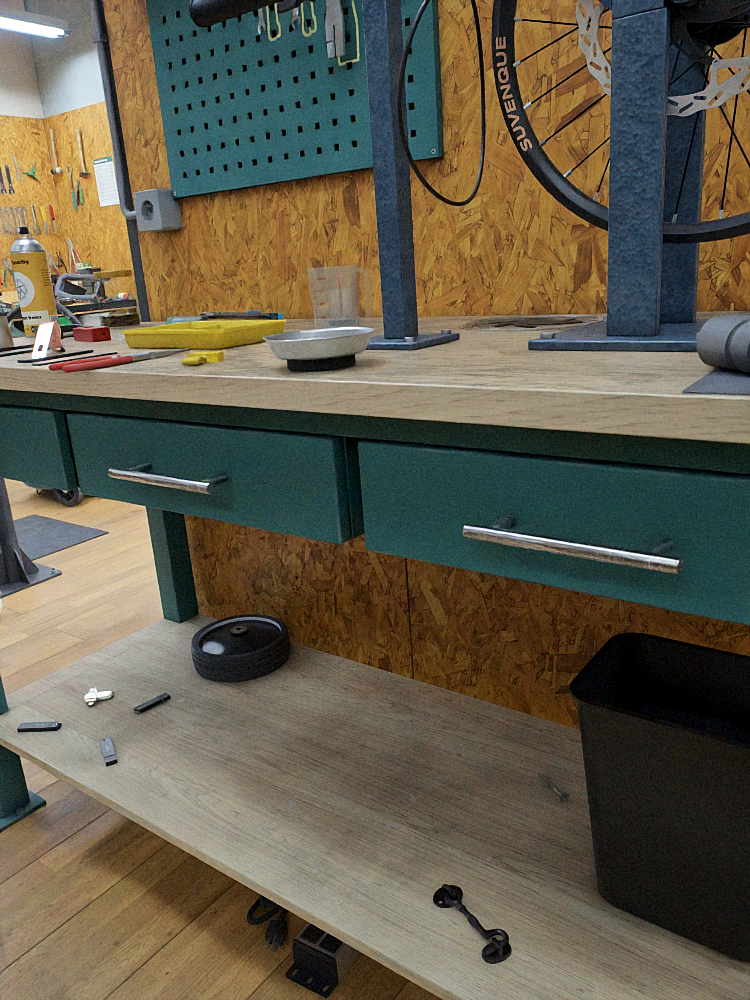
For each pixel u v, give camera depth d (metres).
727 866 0.840
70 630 2.349
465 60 1.148
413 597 1.498
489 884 1.010
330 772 1.255
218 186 1.478
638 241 0.725
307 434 0.773
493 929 0.928
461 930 0.945
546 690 1.375
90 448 0.988
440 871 1.037
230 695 1.503
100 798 1.247
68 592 2.637
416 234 1.276
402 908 0.983
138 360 0.944
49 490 3.943
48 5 5.200
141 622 2.368
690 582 0.574
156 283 1.682
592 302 1.136
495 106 1.140
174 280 1.646
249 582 1.778
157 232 1.636
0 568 2.701
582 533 0.615
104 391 0.886
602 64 0.716
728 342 0.557
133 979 1.169
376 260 1.335
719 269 1.025
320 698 1.470
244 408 0.809
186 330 1.039
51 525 3.359
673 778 0.841
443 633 1.479
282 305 1.489
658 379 0.573
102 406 0.956
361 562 1.553
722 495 0.543
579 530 0.616
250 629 1.639
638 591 0.601
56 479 1.057
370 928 0.957
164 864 1.392
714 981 0.857
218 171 1.468
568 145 1.095
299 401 0.713
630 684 1.018
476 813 1.139
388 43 0.810
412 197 1.261
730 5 0.646
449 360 0.755
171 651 1.694
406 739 1.326
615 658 0.997
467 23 1.131
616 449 0.585
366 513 0.743
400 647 1.555
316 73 1.283
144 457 0.926
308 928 1.178
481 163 0.933
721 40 0.731
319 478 0.767
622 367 0.639
